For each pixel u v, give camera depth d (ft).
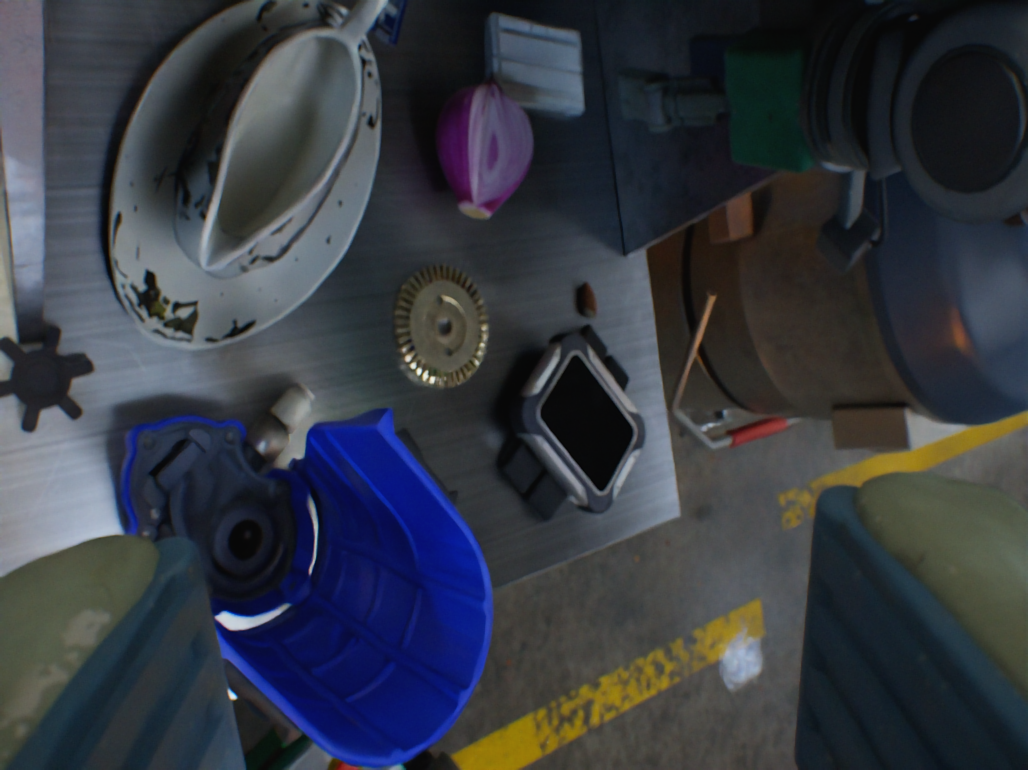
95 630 0.169
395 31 1.899
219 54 1.646
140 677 0.170
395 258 1.888
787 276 3.681
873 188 3.288
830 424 7.323
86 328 1.548
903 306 3.245
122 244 1.525
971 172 1.064
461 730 5.236
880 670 0.177
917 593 0.165
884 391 3.611
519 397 1.952
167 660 0.181
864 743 0.187
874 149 1.214
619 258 2.255
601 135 2.232
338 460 1.275
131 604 0.177
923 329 3.237
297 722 0.948
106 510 1.557
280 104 1.682
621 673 5.954
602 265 2.222
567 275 2.157
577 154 2.186
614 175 2.253
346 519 1.454
